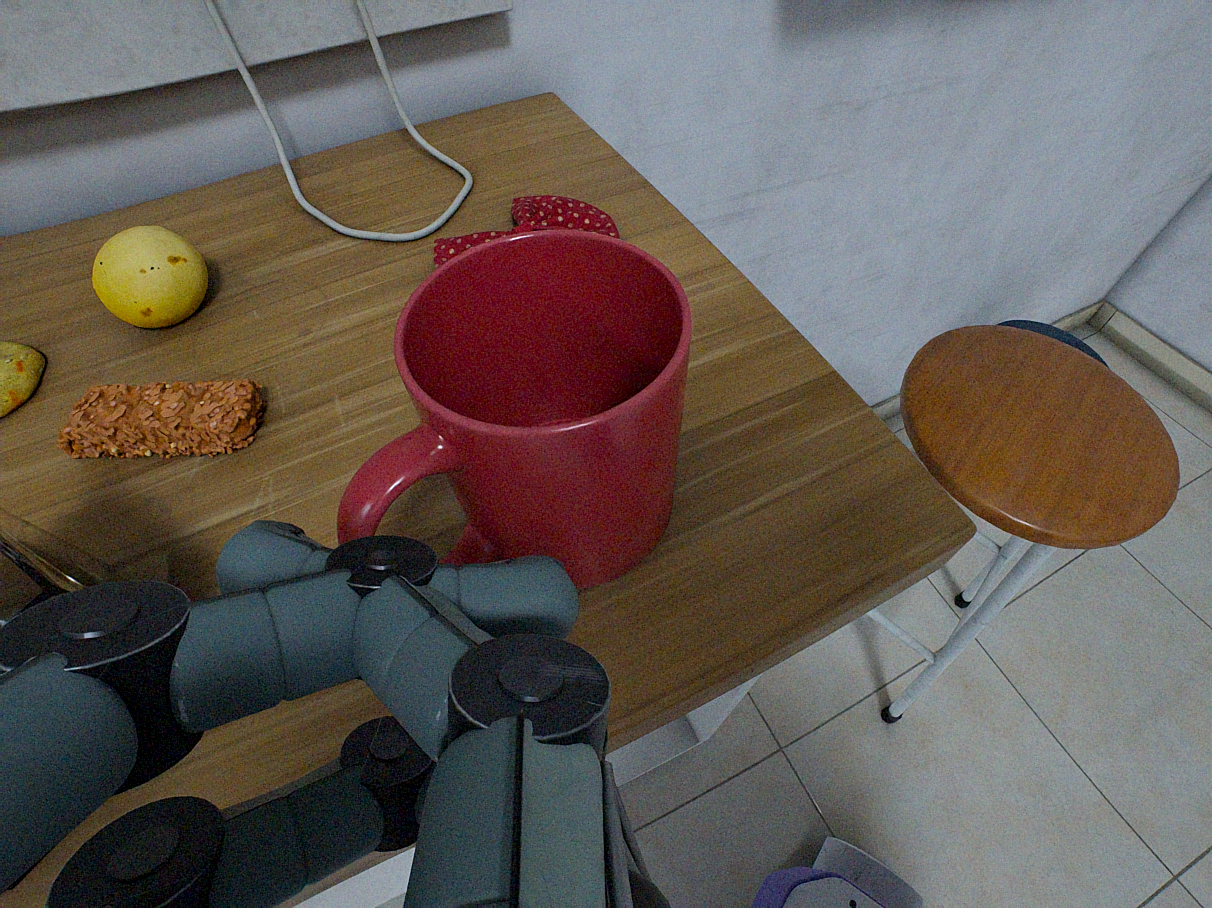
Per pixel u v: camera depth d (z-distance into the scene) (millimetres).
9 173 354
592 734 58
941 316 1131
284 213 368
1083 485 556
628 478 164
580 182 375
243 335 299
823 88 594
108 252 275
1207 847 868
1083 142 890
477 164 394
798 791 933
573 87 483
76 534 230
